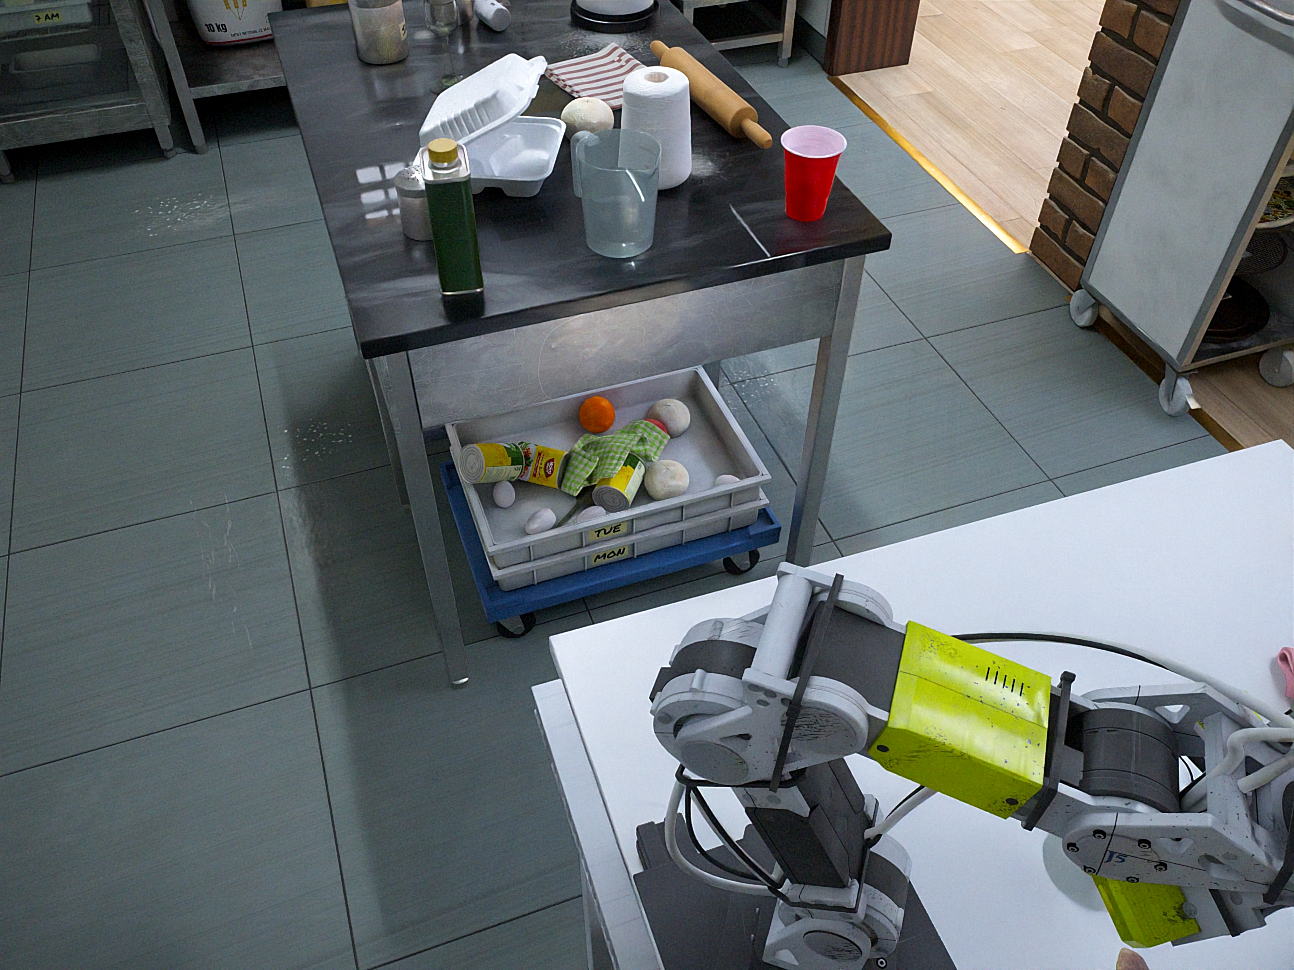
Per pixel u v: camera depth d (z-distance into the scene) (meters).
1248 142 2.187
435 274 1.508
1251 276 2.720
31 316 2.865
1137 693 0.527
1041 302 2.941
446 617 1.875
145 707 2.011
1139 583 1.102
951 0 4.432
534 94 1.558
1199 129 2.296
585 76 1.942
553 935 1.717
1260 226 2.372
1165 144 2.394
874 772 0.948
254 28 3.523
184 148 3.516
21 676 2.058
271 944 1.704
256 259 3.062
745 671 0.505
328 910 1.743
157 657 2.091
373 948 1.701
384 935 1.715
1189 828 0.466
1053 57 4.050
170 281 2.983
